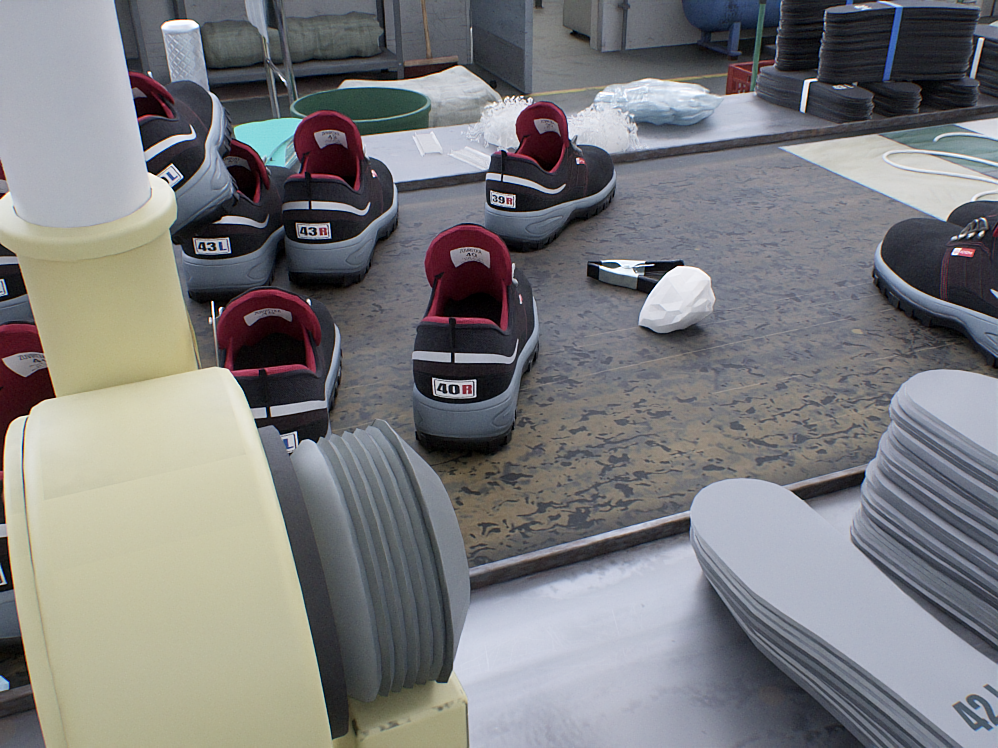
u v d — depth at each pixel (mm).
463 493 739
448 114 3246
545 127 1200
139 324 328
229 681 263
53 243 299
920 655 500
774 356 924
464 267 848
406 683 346
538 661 589
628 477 755
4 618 568
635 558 671
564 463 772
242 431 293
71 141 289
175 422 293
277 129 1479
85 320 320
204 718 261
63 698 251
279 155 1377
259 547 272
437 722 361
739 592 560
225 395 307
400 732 355
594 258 1139
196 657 261
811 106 1688
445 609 325
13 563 261
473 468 768
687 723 547
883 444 677
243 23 4838
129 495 272
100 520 266
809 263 1119
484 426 763
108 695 253
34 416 300
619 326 983
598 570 661
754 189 1349
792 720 548
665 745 534
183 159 860
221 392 309
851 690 516
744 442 796
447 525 335
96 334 323
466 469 767
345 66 4995
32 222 305
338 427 823
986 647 595
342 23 4962
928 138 1555
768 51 5723
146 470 278
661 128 1627
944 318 947
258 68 4918
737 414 834
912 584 639
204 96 1030
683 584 647
